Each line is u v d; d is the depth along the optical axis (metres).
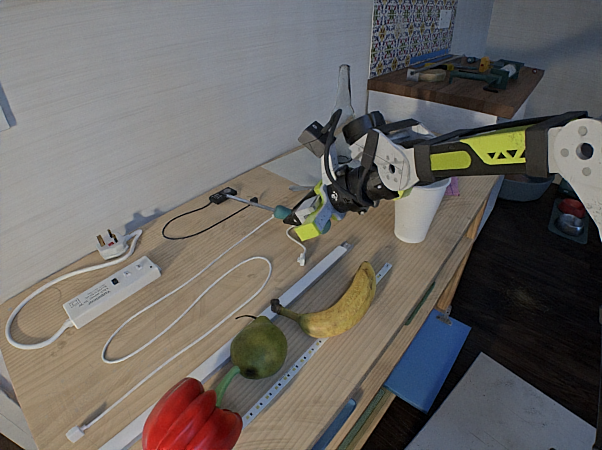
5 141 0.431
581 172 0.200
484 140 0.263
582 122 0.190
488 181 0.761
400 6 1.126
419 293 0.488
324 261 0.537
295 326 0.448
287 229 0.622
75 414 0.343
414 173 0.360
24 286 0.524
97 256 0.578
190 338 0.435
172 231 0.634
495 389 0.449
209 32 0.629
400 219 0.567
